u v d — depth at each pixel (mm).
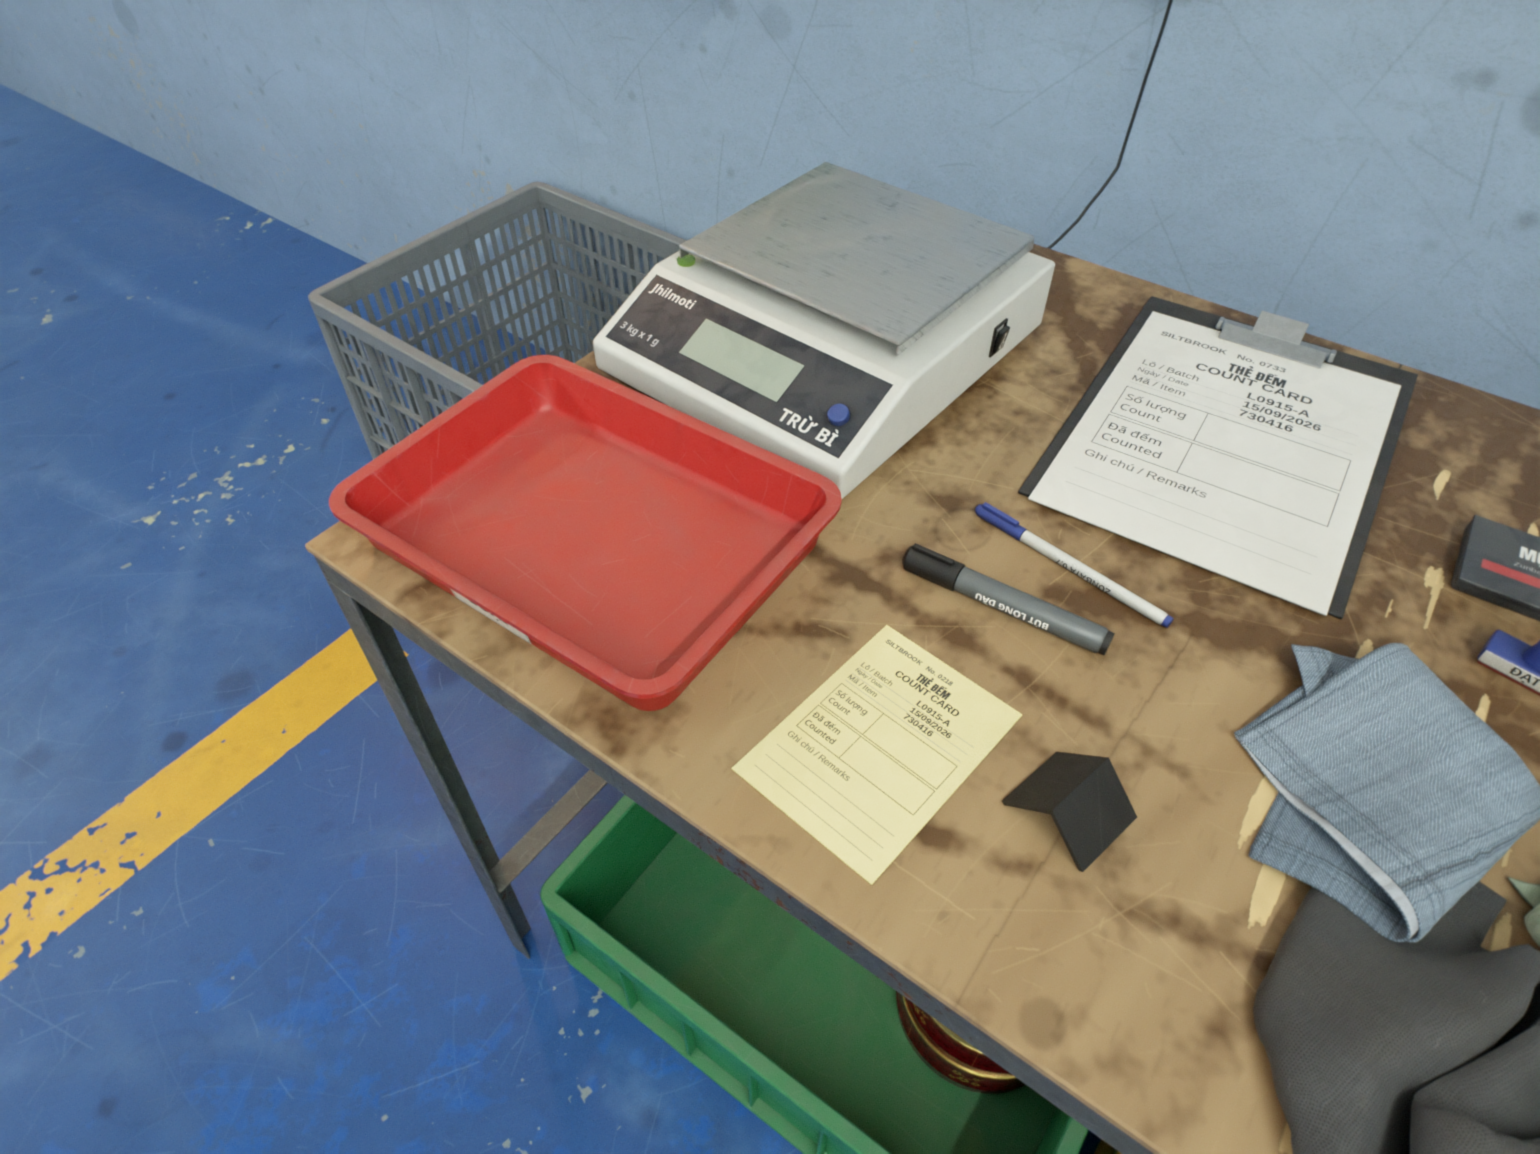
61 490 1837
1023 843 530
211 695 1512
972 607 646
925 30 1185
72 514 1792
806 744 572
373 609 687
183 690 1519
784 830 536
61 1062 1150
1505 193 933
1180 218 1134
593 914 1215
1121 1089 446
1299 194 1043
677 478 730
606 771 588
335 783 1405
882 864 521
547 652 610
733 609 587
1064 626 616
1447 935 489
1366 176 995
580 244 1776
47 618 1621
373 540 632
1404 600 648
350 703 1500
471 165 1905
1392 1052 427
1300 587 651
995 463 745
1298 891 510
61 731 1468
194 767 1424
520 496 717
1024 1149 1070
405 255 1601
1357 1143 411
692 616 638
